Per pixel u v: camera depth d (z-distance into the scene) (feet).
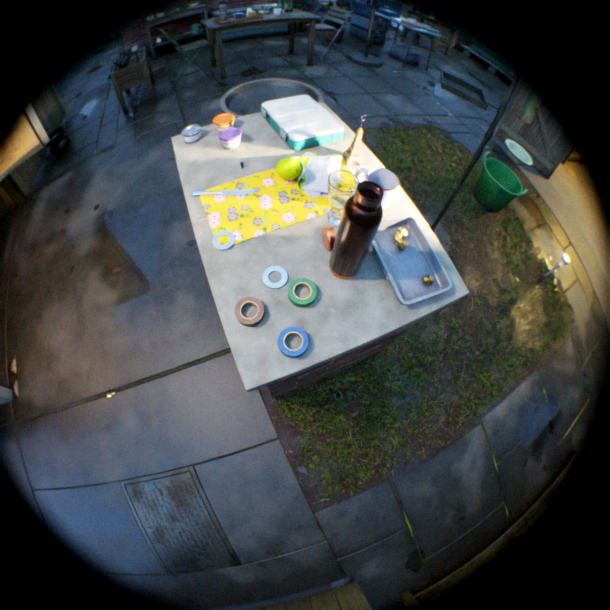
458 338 4.811
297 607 2.648
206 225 2.415
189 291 5.052
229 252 2.317
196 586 3.054
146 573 3.049
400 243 2.304
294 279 2.239
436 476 3.915
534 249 5.691
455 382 4.508
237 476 3.956
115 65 5.758
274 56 9.115
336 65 8.792
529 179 6.822
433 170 6.415
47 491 3.418
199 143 2.848
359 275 2.262
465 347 4.748
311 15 6.479
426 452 4.085
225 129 2.694
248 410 4.353
